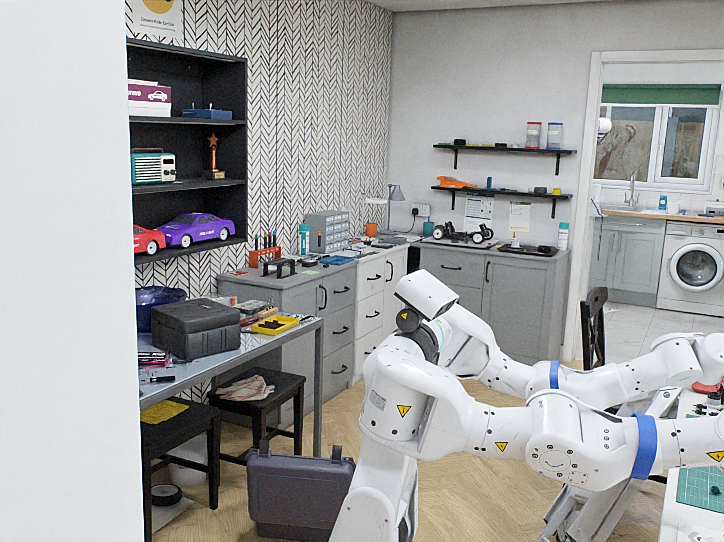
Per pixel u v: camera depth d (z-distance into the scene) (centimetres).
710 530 151.6
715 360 142.6
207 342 253.8
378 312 437.7
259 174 381.7
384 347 126.3
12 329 16.1
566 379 159.7
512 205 487.4
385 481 138.1
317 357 313.9
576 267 472.8
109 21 17.5
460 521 284.0
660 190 677.3
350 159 474.5
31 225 16.2
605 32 440.7
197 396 356.9
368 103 488.3
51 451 17.5
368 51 478.7
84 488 18.7
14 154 15.6
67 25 16.4
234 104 322.7
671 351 145.8
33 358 16.7
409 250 526.9
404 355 118.6
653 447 105.5
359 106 476.8
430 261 475.8
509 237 492.4
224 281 355.1
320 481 246.9
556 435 105.7
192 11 318.9
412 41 501.3
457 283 469.3
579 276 473.7
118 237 18.7
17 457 16.7
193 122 293.8
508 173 484.9
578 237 468.8
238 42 351.4
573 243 471.0
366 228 497.7
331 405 398.2
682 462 105.7
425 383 110.4
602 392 149.1
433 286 134.3
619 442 108.1
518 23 464.6
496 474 324.1
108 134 17.9
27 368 16.6
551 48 457.5
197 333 250.2
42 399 17.1
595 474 107.2
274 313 315.1
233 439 351.0
